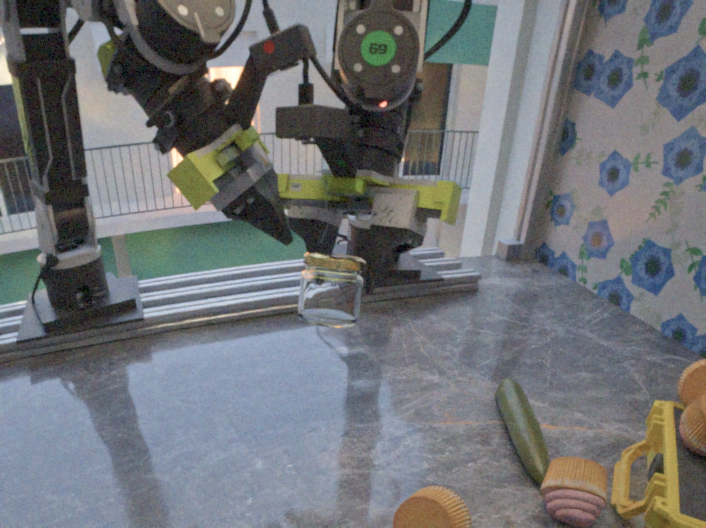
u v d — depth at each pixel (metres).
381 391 0.641
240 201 0.389
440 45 0.600
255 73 0.347
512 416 0.553
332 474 0.524
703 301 0.719
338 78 0.412
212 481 0.515
